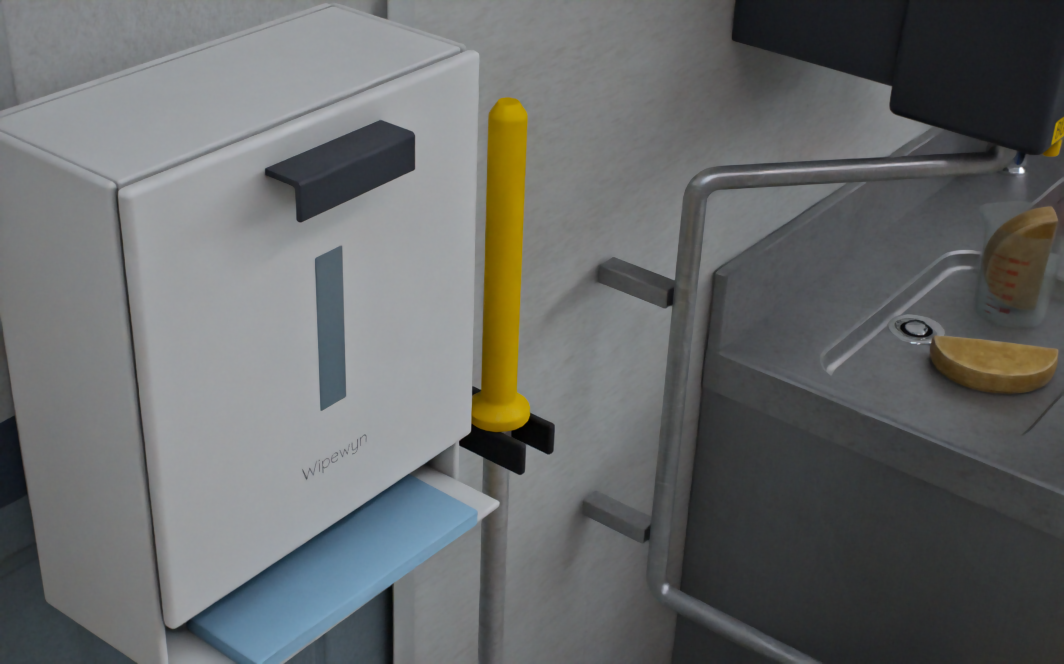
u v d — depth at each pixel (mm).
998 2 1324
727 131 1595
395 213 926
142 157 786
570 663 1738
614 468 1657
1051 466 1559
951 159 1418
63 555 940
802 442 1702
